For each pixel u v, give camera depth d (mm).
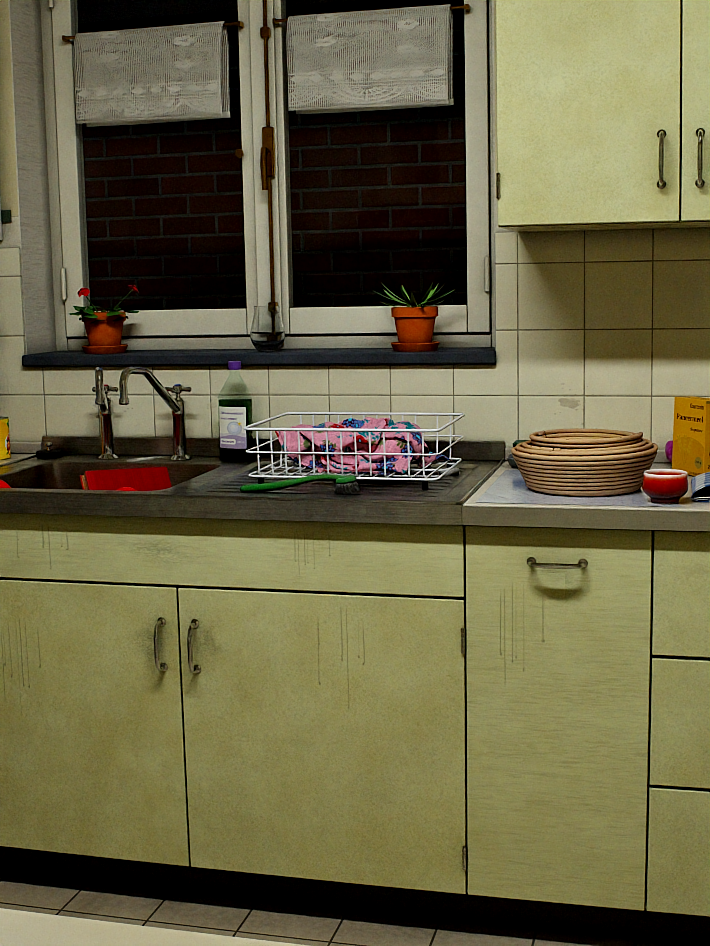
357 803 2558
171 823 2671
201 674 2602
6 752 2746
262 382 3077
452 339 3116
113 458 3108
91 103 3194
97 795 2705
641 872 2432
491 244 3060
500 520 2376
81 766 2705
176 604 2594
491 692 2454
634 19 2440
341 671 2525
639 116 2464
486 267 3048
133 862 2796
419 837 2535
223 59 3153
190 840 2665
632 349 2849
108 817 2707
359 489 2624
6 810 2769
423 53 2975
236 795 2623
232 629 2570
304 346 3212
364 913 2674
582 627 2391
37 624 2680
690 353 2819
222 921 2652
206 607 2577
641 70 2451
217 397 3111
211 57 3102
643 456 2430
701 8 2407
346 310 3161
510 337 2913
